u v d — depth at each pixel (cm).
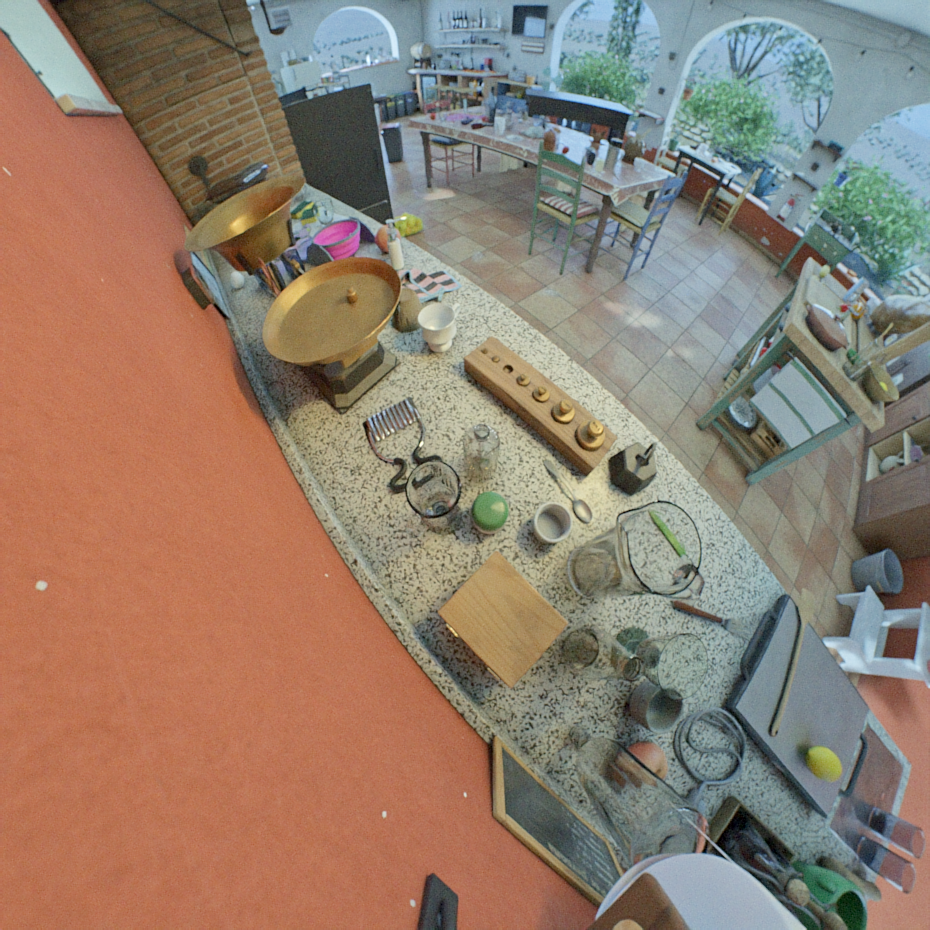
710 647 44.6
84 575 6.6
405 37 342.5
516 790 26.5
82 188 15.5
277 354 42.6
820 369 83.6
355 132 122.1
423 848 11.6
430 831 13.4
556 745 39.9
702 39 161.1
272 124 89.2
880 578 106.4
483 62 345.2
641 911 6.1
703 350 194.1
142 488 12.6
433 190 280.1
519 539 52.9
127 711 5.5
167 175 73.5
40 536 5.5
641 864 9.9
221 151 82.7
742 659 40.6
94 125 23.1
